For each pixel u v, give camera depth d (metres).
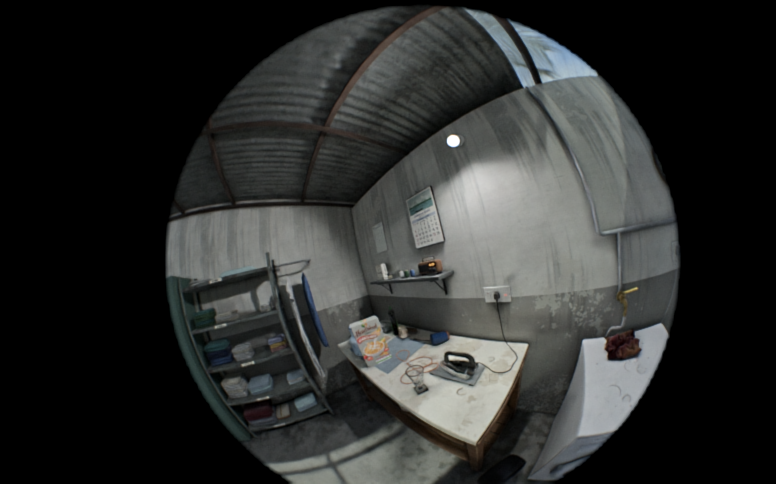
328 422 0.885
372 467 0.439
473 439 0.295
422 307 1.364
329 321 1.637
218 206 0.667
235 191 0.753
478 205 0.871
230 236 0.856
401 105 0.712
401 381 0.718
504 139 0.653
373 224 1.673
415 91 0.609
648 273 0.202
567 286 0.591
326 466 0.323
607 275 0.419
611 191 0.330
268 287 1.185
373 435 0.806
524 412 0.745
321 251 1.697
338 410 1.097
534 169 0.601
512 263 0.796
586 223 0.477
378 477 0.342
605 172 0.324
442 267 1.060
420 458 0.556
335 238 1.842
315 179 1.285
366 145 1.061
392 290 1.635
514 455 0.313
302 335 1.034
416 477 0.365
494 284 0.891
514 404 0.729
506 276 0.832
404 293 1.502
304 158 0.939
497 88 0.542
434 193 1.066
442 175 0.990
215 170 0.344
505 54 0.243
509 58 0.264
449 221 1.030
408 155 1.156
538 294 0.711
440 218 1.074
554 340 0.647
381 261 1.680
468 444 0.351
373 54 0.268
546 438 0.382
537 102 0.424
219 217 0.714
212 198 0.539
